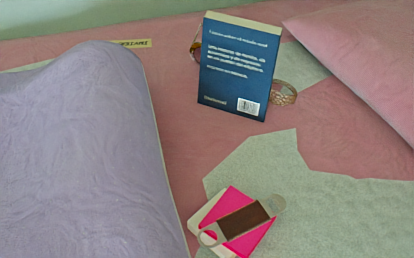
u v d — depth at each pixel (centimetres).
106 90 56.6
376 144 68.2
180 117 70.7
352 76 75.1
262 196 58.5
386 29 79.9
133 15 100.9
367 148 67.4
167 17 97.2
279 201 54.8
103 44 66.3
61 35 88.5
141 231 40.6
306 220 55.3
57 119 56.8
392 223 54.7
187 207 56.6
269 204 57.4
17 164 53.8
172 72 80.5
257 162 63.5
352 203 57.9
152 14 102.8
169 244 41.2
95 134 50.4
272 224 54.7
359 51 75.7
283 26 97.2
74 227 42.2
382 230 53.8
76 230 41.8
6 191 50.4
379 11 86.0
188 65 82.6
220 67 67.9
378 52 74.3
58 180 48.1
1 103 64.0
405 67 70.7
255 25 63.0
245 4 104.8
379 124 72.2
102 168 46.0
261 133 68.9
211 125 69.7
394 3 90.2
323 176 62.2
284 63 84.9
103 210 41.9
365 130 70.8
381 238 52.7
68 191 45.9
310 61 86.4
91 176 45.5
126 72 62.0
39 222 45.3
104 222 40.9
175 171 61.5
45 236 43.6
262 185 60.0
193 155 64.2
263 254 50.8
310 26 85.0
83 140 50.4
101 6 96.3
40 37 87.4
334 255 50.6
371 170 63.5
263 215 52.9
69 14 94.3
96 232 40.4
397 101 67.4
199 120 70.4
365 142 68.5
